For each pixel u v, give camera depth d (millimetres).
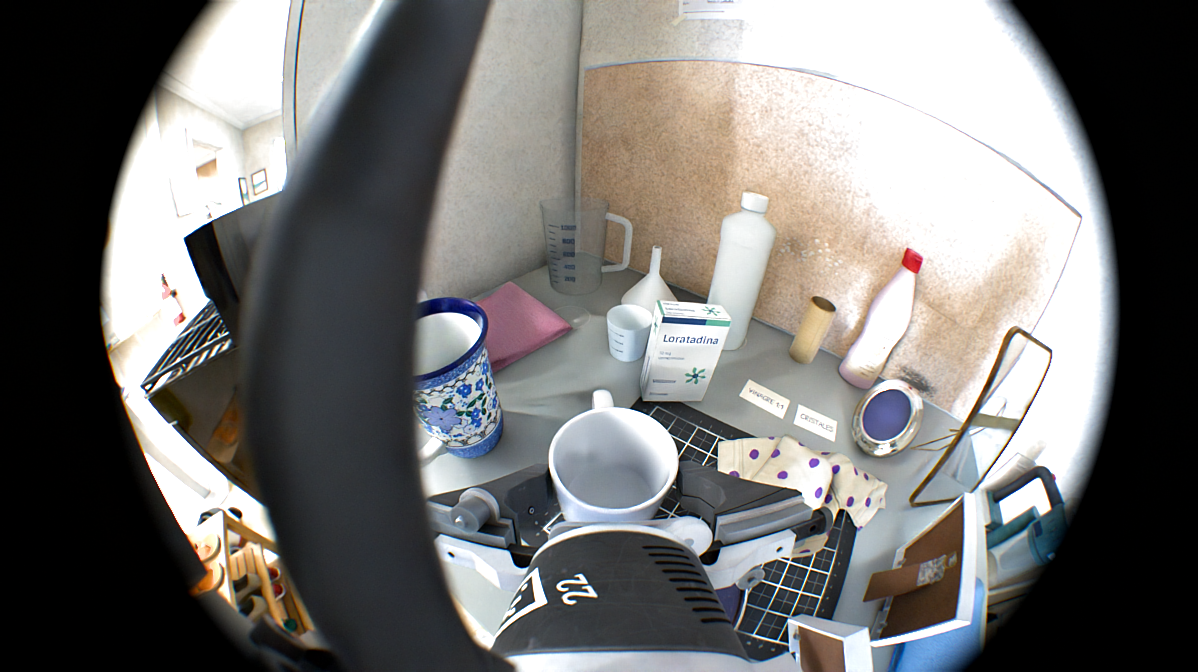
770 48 250
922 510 129
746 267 328
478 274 515
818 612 91
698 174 426
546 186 556
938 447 189
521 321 420
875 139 218
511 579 59
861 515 155
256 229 306
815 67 226
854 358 317
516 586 59
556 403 314
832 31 171
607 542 58
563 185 589
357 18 119
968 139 103
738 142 359
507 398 313
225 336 221
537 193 546
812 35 195
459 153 381
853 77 196
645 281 461
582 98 497
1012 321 112
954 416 217
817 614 90
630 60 381
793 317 420
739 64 288
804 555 137
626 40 373
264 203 332
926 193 193
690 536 67
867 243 291
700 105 363
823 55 206
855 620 68
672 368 291
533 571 51
